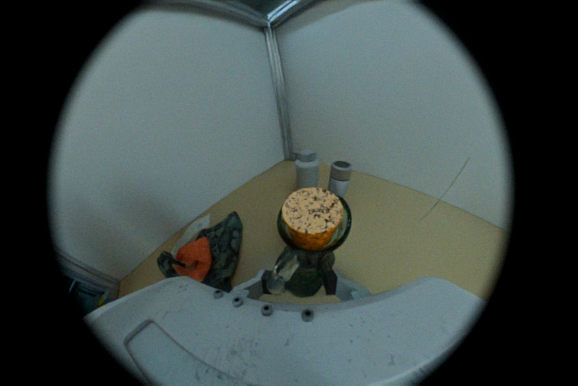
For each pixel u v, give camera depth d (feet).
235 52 0.630
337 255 0.567
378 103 0.671
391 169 0.925
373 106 0.723
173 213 0.827
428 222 0.474
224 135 1.022
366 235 0.613
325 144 1.398
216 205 1.177
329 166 1.503
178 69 0.404
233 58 0.660
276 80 1.093
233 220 0.861
